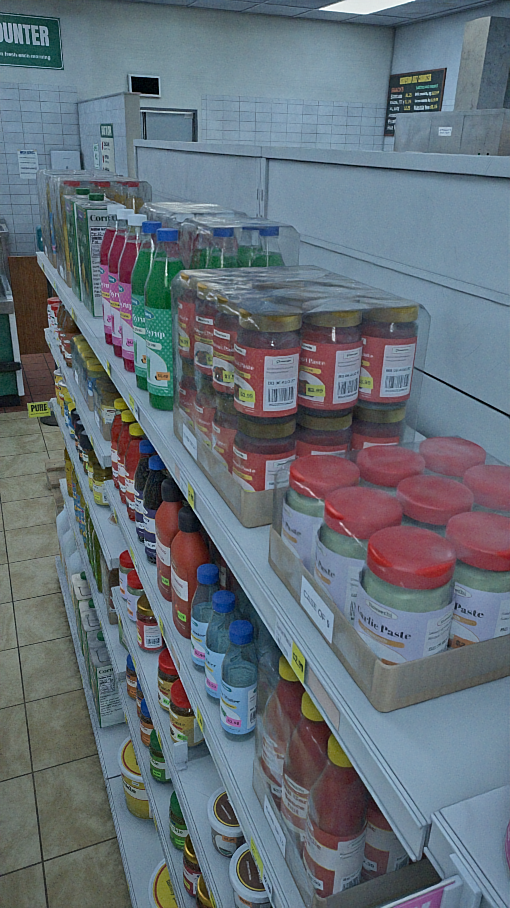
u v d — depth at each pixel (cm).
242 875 98.6
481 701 53.2
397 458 65.6
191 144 185.7
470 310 89.9
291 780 72.3
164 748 129.5
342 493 58.7
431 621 49.7
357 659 53.4
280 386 70.2
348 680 54.8
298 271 91.8
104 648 210.9
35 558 321.4
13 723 231.7
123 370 126.0
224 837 105.9
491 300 85.8
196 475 87.4
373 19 775.5
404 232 101.4
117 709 212.9
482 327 88.2
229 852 107.4
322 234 124.9
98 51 717.2
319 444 76.1
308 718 69.7
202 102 772.8
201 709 96.7
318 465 63.7
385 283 107.7
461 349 92.6
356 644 53.2
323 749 70.6
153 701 137.9
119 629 192.4
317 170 123.7
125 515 145.3
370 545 51.2
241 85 781.2
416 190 97.5
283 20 771.1
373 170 107.0
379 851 70.4
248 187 154.6
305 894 71.5
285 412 71.7
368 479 64.1
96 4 700.9
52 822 199.1
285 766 76.2
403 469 63.4
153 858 176.4
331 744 65.0
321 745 70.5
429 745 49.2
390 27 817.5
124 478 145.9
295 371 70.5
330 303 74.1
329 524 56.3
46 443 441.3
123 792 193.6
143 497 130.2
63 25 697.5
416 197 97.7
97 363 181.5
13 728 229.8
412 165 96.3
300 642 58.9
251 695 88.8
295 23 776.9
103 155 634.2
